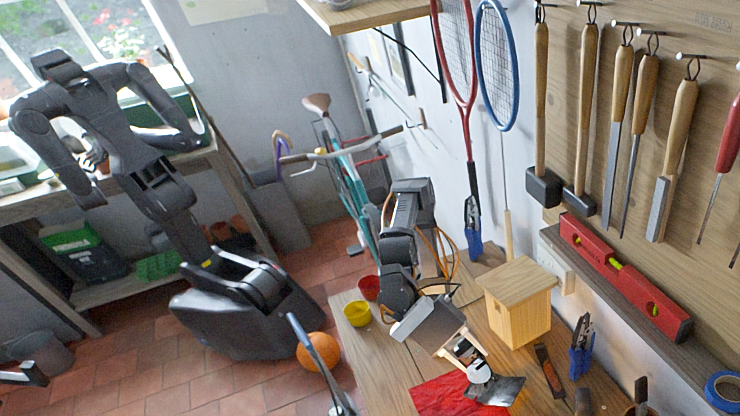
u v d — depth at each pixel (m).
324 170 3.142
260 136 2.831
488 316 1.243
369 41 2.076
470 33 1.021
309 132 2.939
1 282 2.319
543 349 1.205
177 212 2.011
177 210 2.004
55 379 2.525
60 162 1.607
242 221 2.885
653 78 0.599
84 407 2.372
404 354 1.240
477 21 0.971
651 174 0.699
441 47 1.225
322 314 2.564
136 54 2.362
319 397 2.288
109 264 2.652
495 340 1.246
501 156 1.143
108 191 2.265
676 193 0.667
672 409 0.959
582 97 0.737
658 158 0.672
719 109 0.546
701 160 0.601
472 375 0.868
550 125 0.910
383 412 1.118
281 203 2.886
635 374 1.046
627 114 0.694
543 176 0.954
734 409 0.654
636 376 1.045
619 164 0.760
